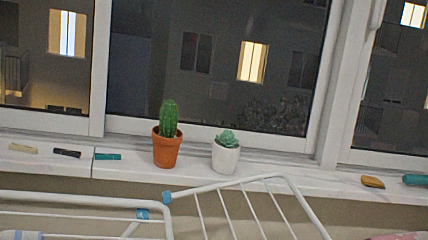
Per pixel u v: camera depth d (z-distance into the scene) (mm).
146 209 1045
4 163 996
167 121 1092
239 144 1173
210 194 1222
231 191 1234
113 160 1102
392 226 1402
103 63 1105
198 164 1183
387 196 1267
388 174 1395
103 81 1118
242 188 1045
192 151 1236
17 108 1098
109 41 1140
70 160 1056
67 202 990
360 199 1249
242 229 1279
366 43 1252
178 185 1110
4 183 1085
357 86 1286
